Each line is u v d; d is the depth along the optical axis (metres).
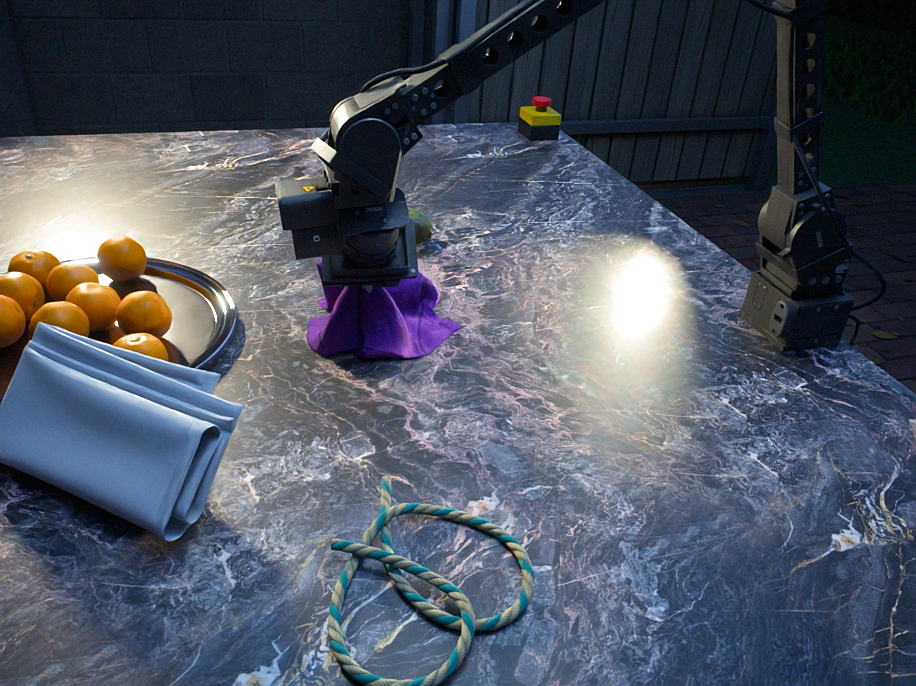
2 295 0.854
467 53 0.712
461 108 3.062
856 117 5.050
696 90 3.407
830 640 0.612
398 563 0.625
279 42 3.172
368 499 0.708
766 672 0.583
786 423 0.852
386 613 0.604
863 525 0.724
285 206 0.732
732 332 1.014
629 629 0.607
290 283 1.043
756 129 3.617
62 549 0.635
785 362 0.960
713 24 3.264
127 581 0.613
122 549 0.639
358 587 0.623
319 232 0.755
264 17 3.105
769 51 3.417
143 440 0.644
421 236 1.150
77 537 0.647
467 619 0.582
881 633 0.621
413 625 0.596
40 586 0.603
